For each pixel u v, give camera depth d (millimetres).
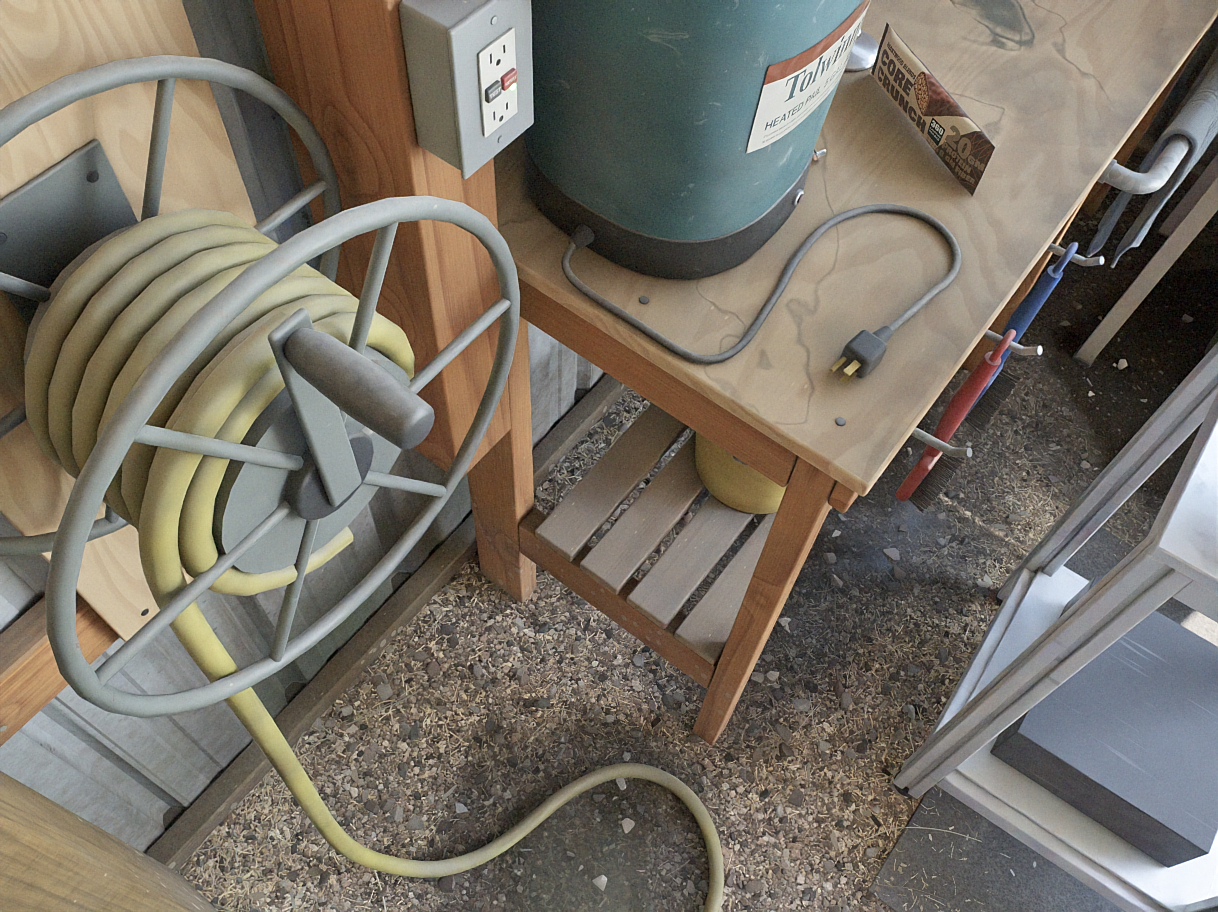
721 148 789
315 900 1448
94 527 808
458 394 1023
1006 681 1159
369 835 1496
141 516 585
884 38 1044
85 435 624
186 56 639
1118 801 1328
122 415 494
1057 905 1488
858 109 1056
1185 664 1416
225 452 571
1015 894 1493
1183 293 2092
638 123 780
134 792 1358
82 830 1072
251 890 1449
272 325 581
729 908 1469
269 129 900
